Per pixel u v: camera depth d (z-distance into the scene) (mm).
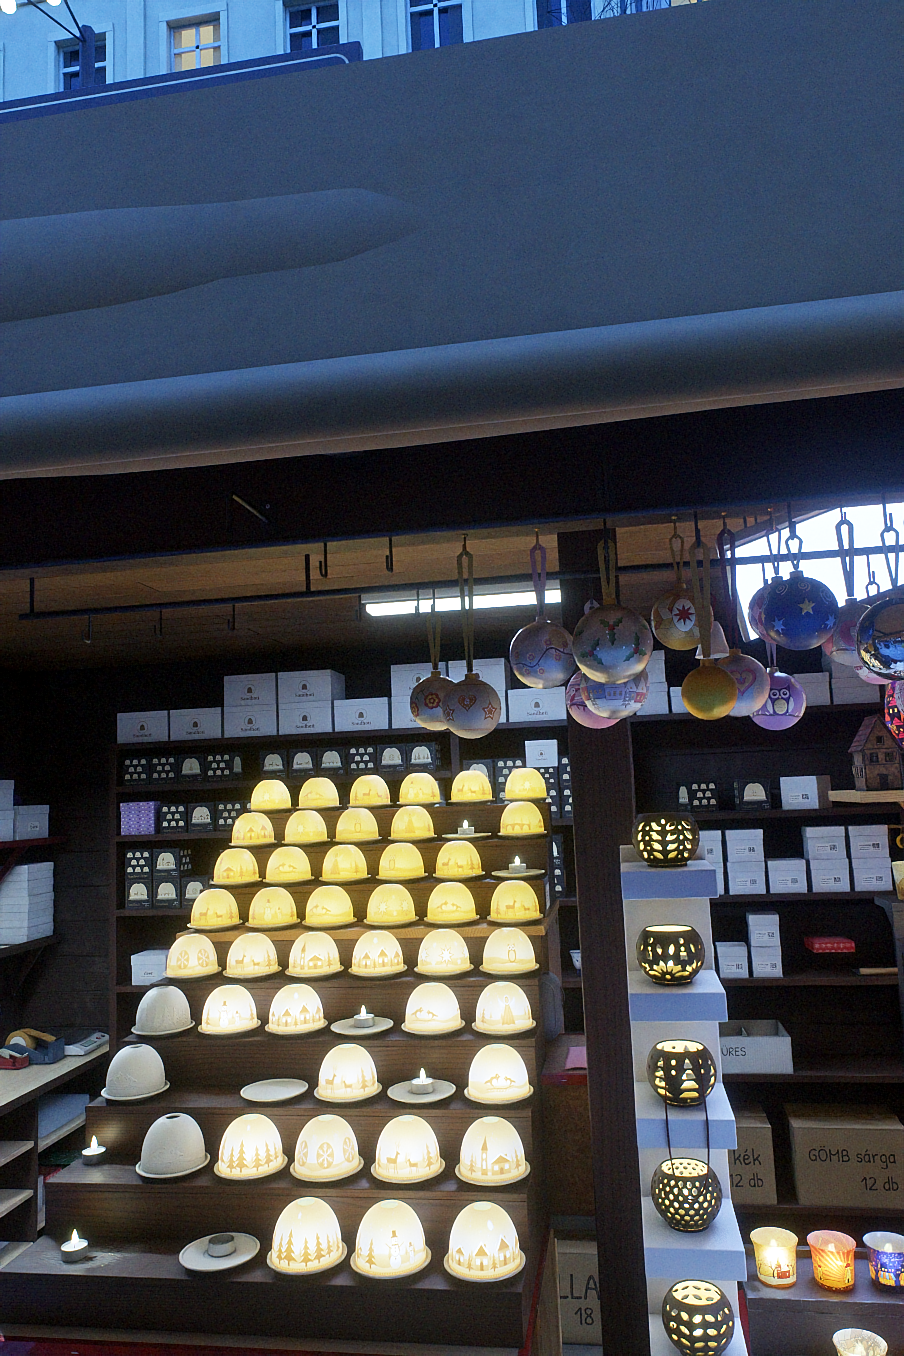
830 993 3321
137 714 3609
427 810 2342
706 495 1216
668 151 330
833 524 1593
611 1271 1495
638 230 329
